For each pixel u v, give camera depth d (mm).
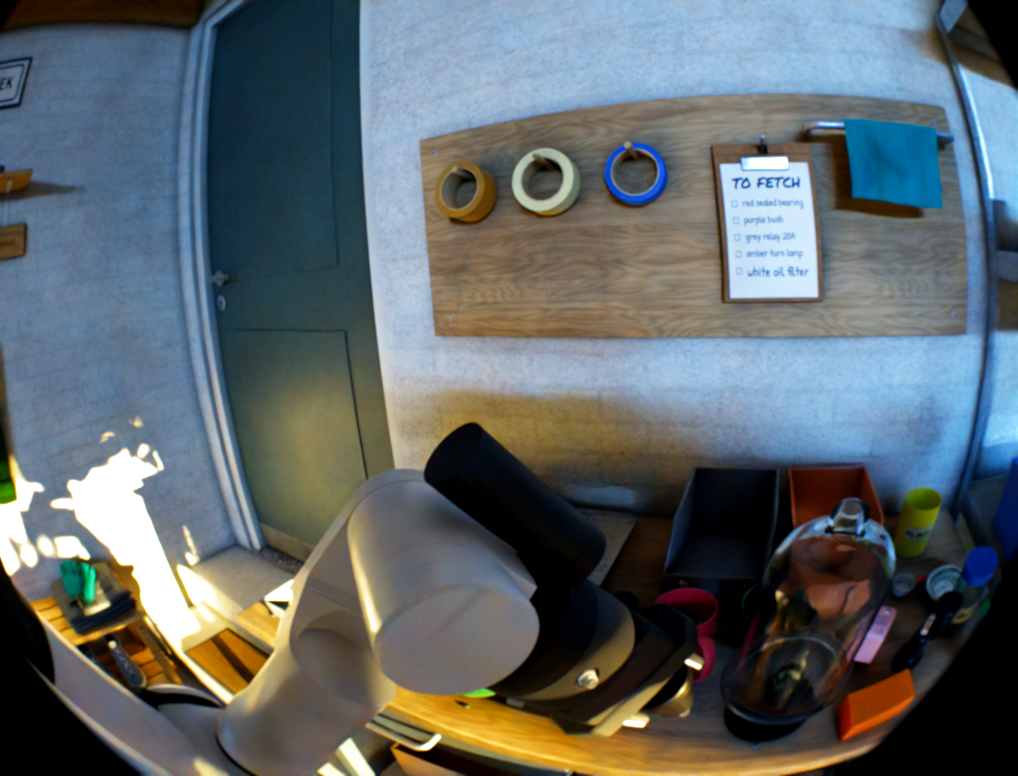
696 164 756
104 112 1193
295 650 196
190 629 1295
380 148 1068
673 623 277
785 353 748
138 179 1380
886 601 431
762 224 704
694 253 784
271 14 1269
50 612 756
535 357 971
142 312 1434
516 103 905
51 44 863
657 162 758
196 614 1398
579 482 966
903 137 507
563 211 880
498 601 163
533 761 370
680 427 855
